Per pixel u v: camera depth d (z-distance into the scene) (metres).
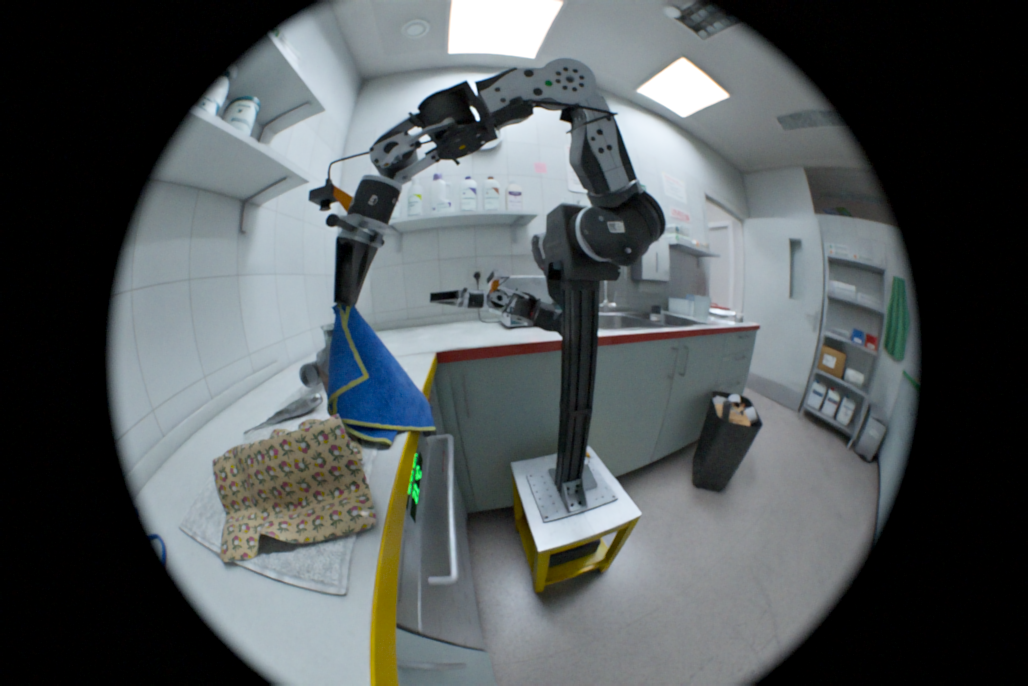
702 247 1.295
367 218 0.192
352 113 0.665
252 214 0.319
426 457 0.436
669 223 1.350
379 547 0.125
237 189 0.194
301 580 0.066
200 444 0.134
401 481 0.215
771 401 1.520
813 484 0.463
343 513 0.136
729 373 1.119
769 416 1.315
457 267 1.174
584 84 0.117
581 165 0.205
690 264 1.494
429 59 0.555
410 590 0.161
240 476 0.105
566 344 0.497
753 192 1.306
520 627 0.452
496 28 0.348
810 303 0.965
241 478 0.105
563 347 0.517
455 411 0.764
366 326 0.256
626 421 0.961
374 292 1.107
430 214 0.889
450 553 0.278
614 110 0.982
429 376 0.508
